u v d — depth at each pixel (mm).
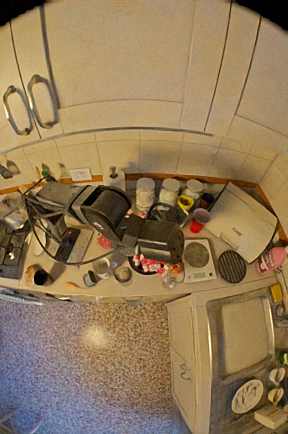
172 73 174
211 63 141
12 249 667
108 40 113
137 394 911
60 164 675
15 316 1207
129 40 117
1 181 680
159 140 609
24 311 1256
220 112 229
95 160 683
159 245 222
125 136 584
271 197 703
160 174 786
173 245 229
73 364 1039
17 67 106
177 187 717
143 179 739
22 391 729
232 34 74
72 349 1122
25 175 689
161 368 1066
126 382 982
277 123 218
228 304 591
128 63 158
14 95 154
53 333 1184
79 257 689
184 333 783
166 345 1190
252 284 634
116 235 236
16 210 647
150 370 1056
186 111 238
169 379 999
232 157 661
